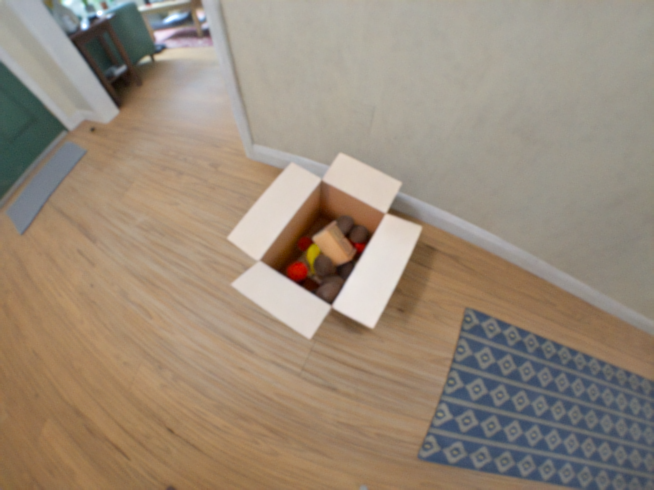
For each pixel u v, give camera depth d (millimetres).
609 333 668
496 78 355
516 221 660
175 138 1107
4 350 592
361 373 677
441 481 503
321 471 538
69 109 1170
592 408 540
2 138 825
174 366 662
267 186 959
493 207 671
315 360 694
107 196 954
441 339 715
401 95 511
